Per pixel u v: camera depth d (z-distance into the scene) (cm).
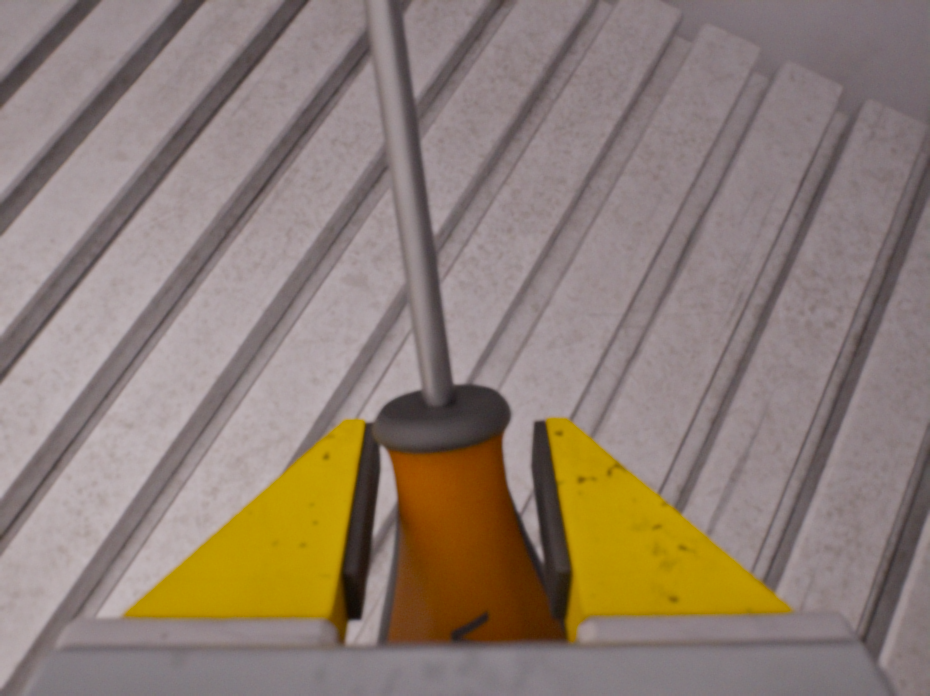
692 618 7.4
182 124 24.6
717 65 26.0
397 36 8.6
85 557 19.9
